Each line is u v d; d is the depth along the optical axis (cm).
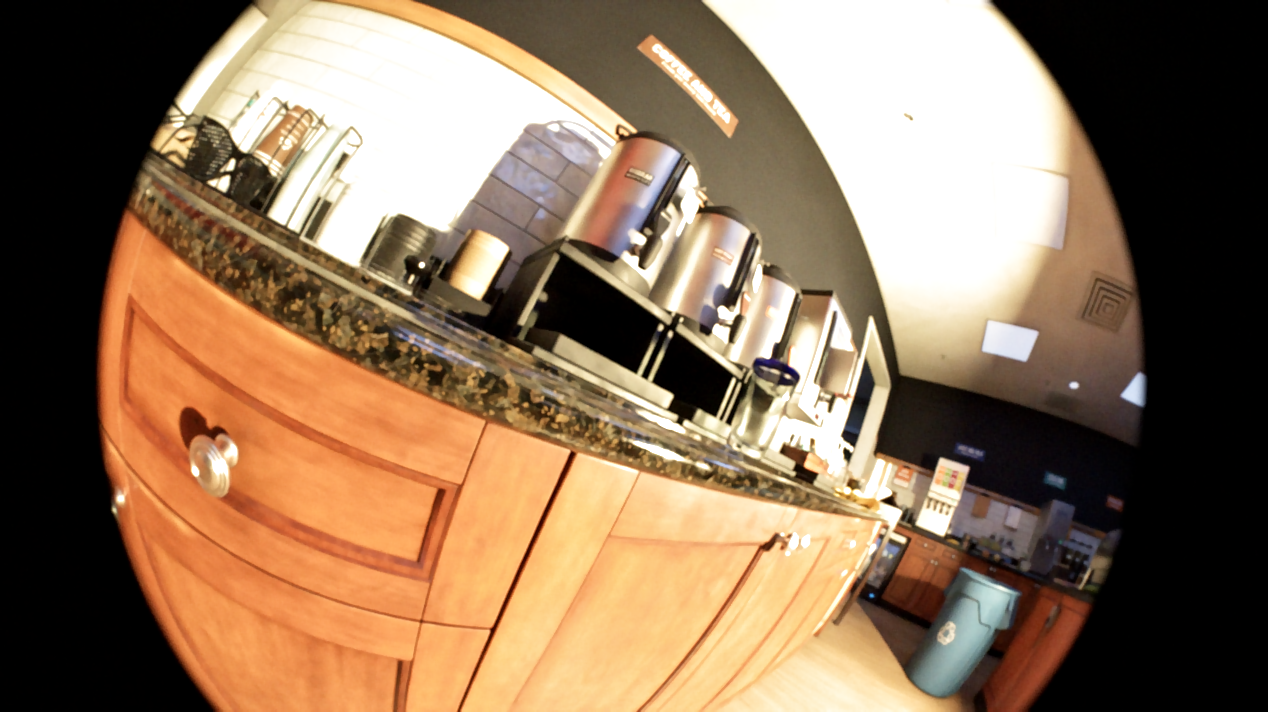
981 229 95.7
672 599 28.2
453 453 14.3
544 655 20.3
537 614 18.8
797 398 84.7
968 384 233.7
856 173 138.0
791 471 73.4
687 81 83.6
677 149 52.2
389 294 11.0
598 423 15.0
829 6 49.1
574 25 58.9
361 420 11.6
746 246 66.6
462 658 16.0
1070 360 69.8
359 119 40.6
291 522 9.8
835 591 101.7
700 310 64.3
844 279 169.6
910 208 130.8
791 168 122.8
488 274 46.1
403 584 13.4
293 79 22.8
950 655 62.3
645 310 54.6
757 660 59.0
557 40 58.7
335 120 36.9
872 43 54.7
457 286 43.9
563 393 14.4
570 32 59.4
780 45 85.9
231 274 5.1
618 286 50.1
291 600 8.9
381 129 44.8
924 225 133.0
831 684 87.7
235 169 8.5
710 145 94.6
